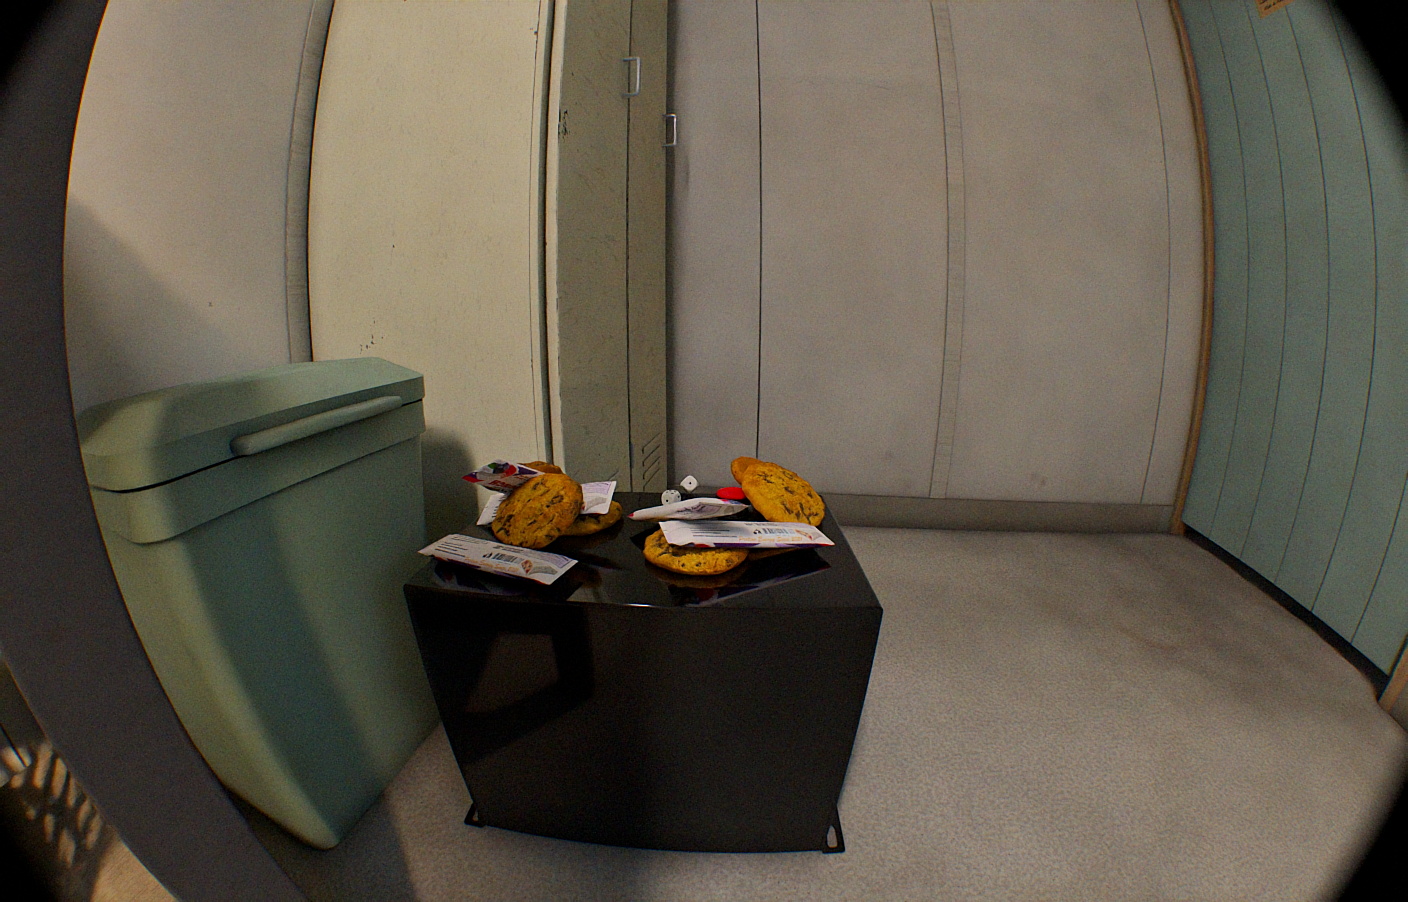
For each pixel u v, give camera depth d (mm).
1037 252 1084
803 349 1270
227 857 104
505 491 561
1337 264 474
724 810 431
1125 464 1164
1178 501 1129
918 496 1310
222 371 544
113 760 73
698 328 1305
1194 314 1006
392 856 403
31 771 150
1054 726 580
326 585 430
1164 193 940
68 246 267
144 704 92
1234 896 208
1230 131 716
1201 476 1045
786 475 538
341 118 597
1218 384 968
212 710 303
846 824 487
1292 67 404
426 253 631
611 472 886
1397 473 350
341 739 432
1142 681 620
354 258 653
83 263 294
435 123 579
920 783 532
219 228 494
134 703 88
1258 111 583
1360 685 354
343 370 461
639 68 757
